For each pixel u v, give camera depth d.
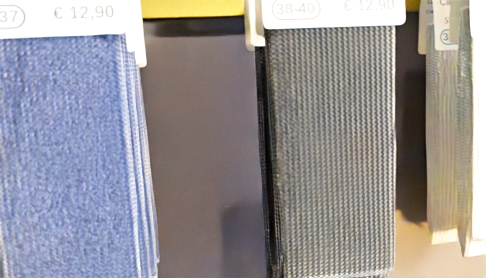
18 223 0.266
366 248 0.304
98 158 0.268
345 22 0.280
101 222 0.274
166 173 0.432
